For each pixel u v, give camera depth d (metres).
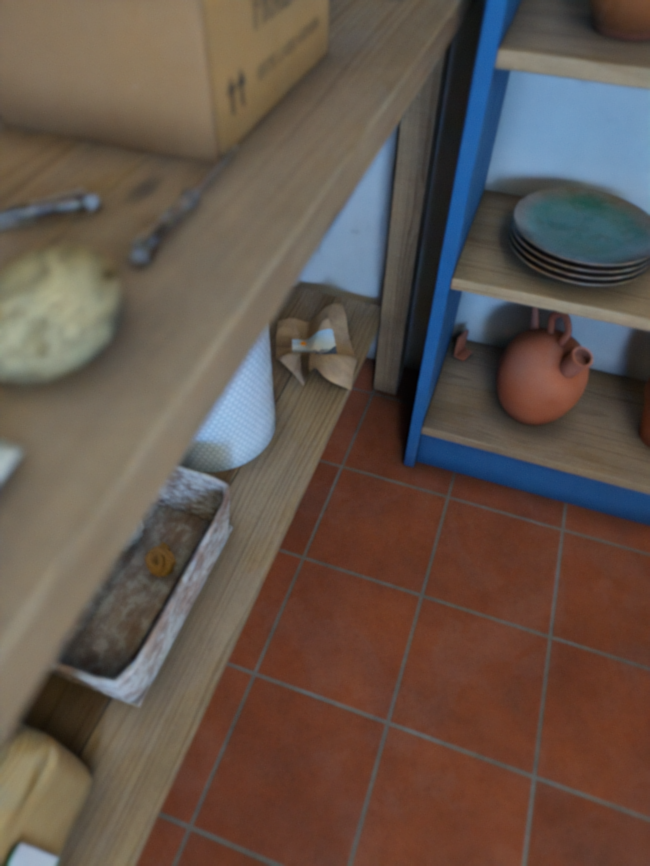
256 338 0.395
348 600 1.203
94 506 0.270
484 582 1.232
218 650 0.914
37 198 0.439
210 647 0.916
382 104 0.554
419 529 1.310
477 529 1.312
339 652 1.136
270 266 0.390
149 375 0.324
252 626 1.166
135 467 0.288
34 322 0.297
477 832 0.956
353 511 1.337
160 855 0.931
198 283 0.377
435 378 1.321
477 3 1.003
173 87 0.440
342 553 1.270
